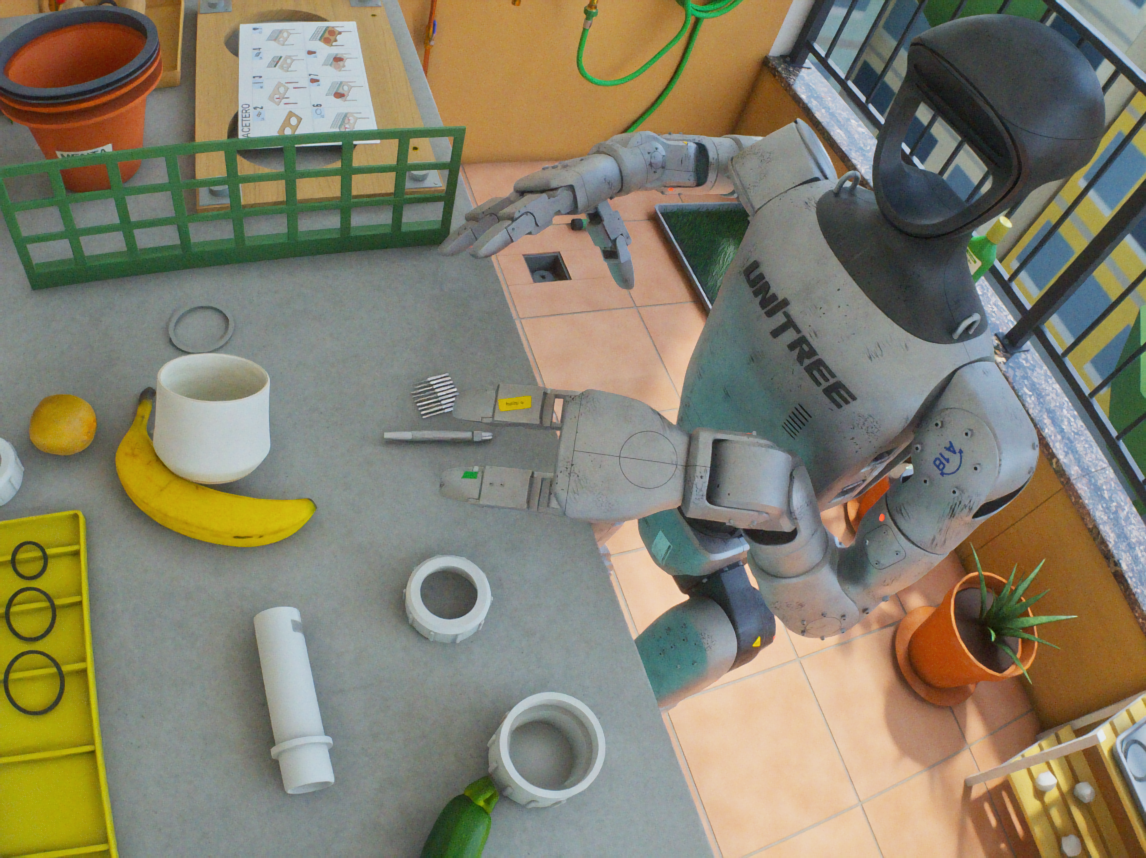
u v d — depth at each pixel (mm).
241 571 527
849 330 516
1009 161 379
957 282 503
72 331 600
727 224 2289
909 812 1428
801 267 543
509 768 444
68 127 583
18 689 435
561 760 503
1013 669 1465
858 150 2005
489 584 568
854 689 1564
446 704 511
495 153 2229
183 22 884
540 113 2154
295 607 523
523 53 1961
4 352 571
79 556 497
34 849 384
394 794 469
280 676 464
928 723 1553
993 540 1719
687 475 487
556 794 441
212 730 462
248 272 678
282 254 691
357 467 596
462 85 1988
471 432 628
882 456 597
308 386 626
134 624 486
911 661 1618
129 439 535
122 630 481
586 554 600
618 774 509
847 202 544
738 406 629
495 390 537
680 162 726
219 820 431
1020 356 1671
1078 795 1373
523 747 502
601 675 547
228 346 629
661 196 2347
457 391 658
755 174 598
